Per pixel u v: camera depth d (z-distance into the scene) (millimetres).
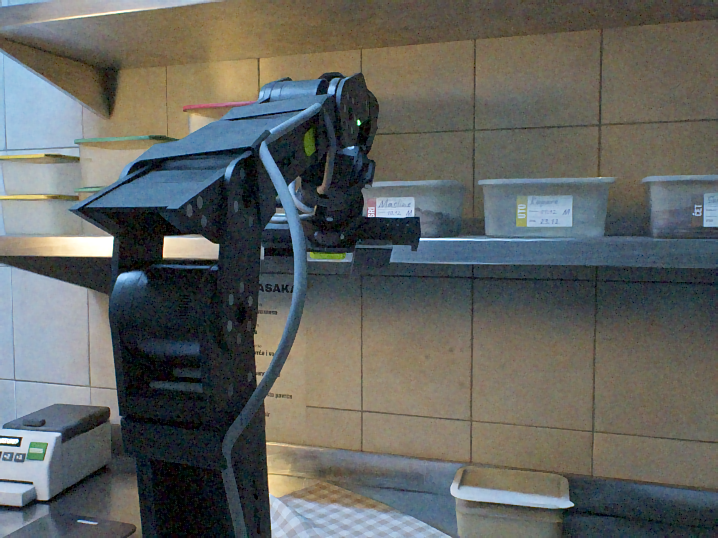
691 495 1099
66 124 1455
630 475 1145
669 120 1091
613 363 1141
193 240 1007
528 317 1180
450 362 1228
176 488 424
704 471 1109
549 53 1141
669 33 1083
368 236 703
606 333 1142
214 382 362
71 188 1462
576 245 839
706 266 796
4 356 1550
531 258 857
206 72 1343
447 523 1113
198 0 978
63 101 1453
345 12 1019
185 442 367
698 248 797
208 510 433
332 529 1089
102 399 1472
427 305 1234
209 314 355
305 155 472
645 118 1102
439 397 1239
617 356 1139
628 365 1134
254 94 1314
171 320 359
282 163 434
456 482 1081
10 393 1551
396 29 1109
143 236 392
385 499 1210
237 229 373
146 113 1391
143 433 376
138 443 379
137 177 385
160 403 372
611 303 1136
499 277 1192
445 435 1240
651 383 1125
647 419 1131
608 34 1111
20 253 1108
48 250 1090
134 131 1403
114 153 1422
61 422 1268
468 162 1195
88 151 1442
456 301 1217
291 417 1332
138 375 388
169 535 431
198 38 1161
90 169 1443
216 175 365
